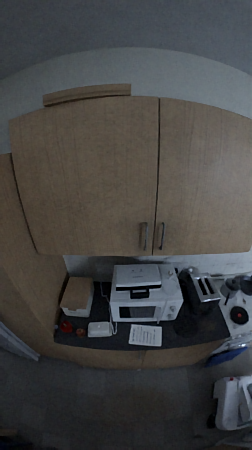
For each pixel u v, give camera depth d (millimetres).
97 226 700
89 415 865
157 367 1199
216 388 915
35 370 1221
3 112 616
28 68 469
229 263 1233
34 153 522
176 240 730
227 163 524
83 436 634
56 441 513
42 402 898
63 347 915
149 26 255
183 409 878
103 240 738
